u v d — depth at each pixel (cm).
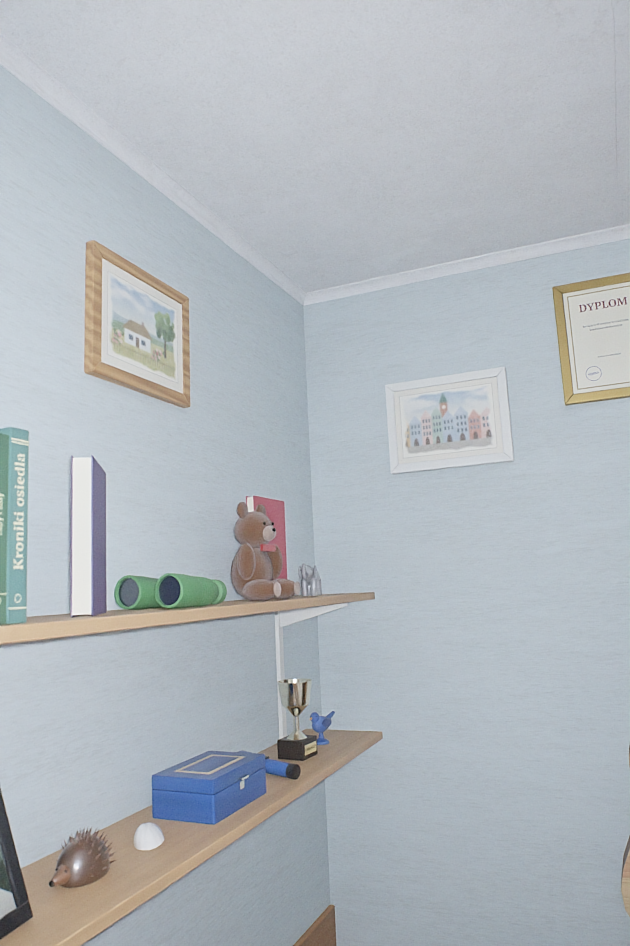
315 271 197.1
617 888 162.1
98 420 123.1
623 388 173.5
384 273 200.4
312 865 180.9
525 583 178.9
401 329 200.6
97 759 114.0
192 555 145.6
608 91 126.7
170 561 138.3
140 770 123.4
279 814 167.7
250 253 181.9
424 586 189.1
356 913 185.3
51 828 103.5
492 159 146.9
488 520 184.5
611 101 129.6
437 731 183.0
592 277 181.5
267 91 123.3
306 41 112.0
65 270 119.1
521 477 182.5
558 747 171.1
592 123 136.0
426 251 187.9
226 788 115.0
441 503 190.0
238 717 155.4
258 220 167.8
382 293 204.3
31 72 113.9
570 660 172.5
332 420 205.6
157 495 136.7
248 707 159.8
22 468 81.1
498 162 148.1
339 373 206.6
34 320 111.3
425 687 185.6
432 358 196.0
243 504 142.0
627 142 142.5
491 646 180.3
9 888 78.9
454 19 108.7
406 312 200.7
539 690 174.4
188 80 119.5
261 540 141.8
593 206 167.8
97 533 97.1
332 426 205.4
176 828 109.9
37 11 103.0
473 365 191.1
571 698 171.3
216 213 163.6
